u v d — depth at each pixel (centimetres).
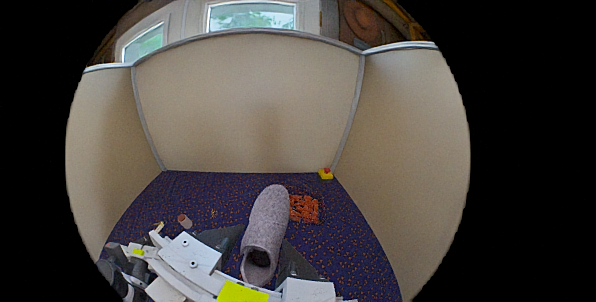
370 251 24.6
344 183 54.7
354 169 47.7
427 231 9.5
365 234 30.9
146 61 27.2
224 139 53.4
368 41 40.4
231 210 42.4
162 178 54.6
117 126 27.1
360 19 28.7
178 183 52.9
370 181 37.4
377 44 39.9
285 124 50.6
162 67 31.4
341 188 54.6
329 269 23.0
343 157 56.4
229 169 63.8
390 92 24.8
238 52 33.5
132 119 35.7
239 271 23.5
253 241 10.0
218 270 6.7
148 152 49.2
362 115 41.2
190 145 54.0
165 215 35.1
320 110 47.2
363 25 31.5
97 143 16.7
